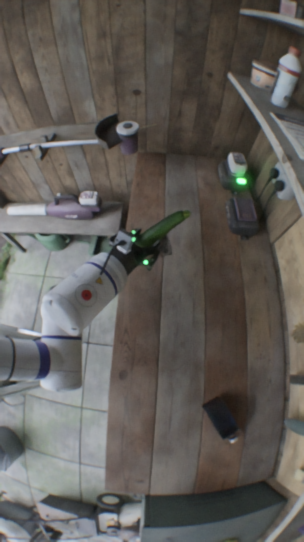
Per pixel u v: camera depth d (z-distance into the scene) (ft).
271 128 1.261
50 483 2.761
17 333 2.703
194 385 1.859
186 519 0.835
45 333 1.342
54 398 3.934
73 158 3.551
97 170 3.848
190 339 2.071
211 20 1.319
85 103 2.532
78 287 1.172
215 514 0.851
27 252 5.585
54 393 3.989
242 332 2.088
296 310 1.825
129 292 2.294
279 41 1.321
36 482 2.691
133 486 1.324
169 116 2.746
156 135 3.068
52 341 1.302
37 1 0.828
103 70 2.066
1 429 3.134
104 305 1.297
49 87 2.218
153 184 2.995
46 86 2.194
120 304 2.234
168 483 1.345
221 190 2.966
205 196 2.905
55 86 2.218
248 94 1.559
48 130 2.868
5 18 0.893
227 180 2.853
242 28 1.324
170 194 2.910
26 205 4.613
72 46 1.685
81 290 1.168
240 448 1.507
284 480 0.968
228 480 1.310
